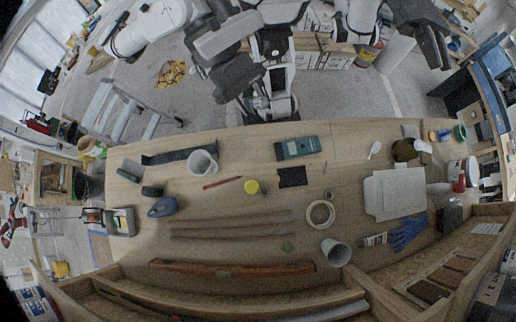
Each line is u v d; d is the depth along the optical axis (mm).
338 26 344
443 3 1066
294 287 499
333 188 574
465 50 1806
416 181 470
